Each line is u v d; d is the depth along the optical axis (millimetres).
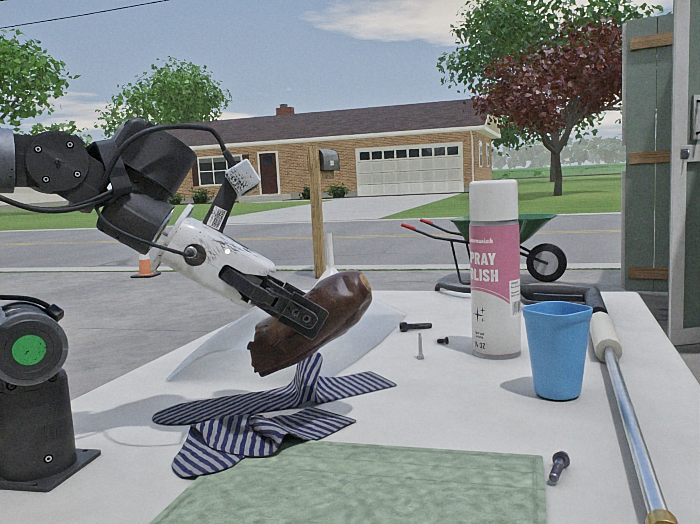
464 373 812
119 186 579
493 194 833
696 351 3331
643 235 4792
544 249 5485
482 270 854
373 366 862
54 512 514
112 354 3875
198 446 621
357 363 879
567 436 608
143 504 519
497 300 851
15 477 562
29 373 544
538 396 717
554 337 679
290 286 689
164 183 604
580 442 593
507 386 756
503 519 462
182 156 611
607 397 703
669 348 874
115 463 600
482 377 793
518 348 872
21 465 560
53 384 564
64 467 580
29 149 542
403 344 965
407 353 916
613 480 519
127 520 496
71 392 3185
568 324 674
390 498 500
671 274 3292
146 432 671
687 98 3182
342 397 742
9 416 554
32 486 552
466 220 5471
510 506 479
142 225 592
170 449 625
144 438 656
